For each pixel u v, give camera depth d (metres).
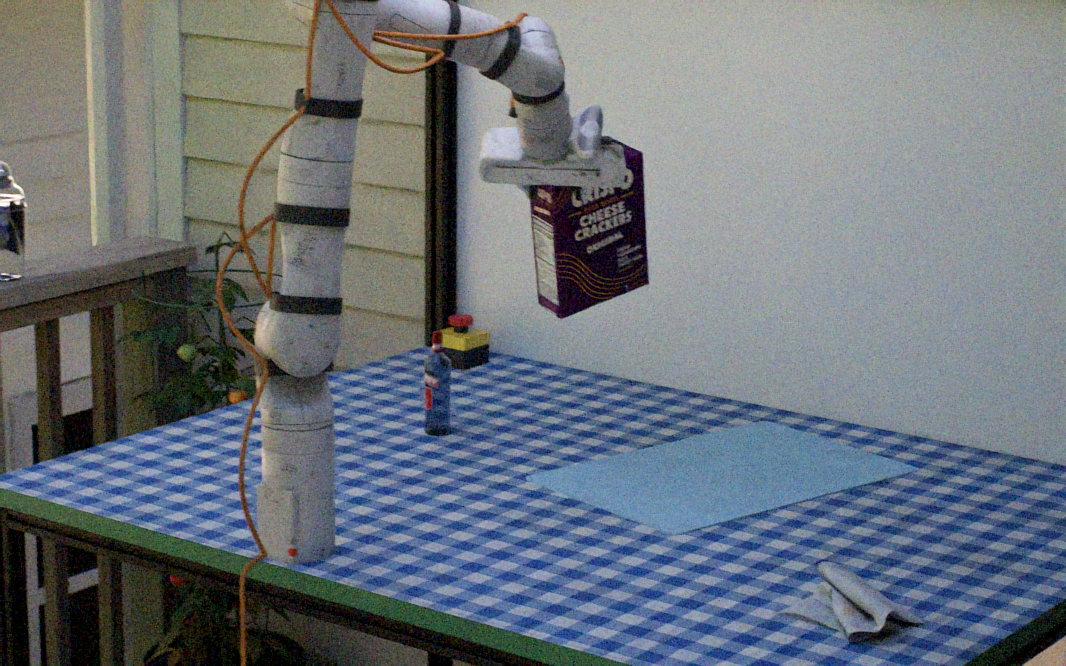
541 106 3.147
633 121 3.821
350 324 4.372
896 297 3.592
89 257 4.356
